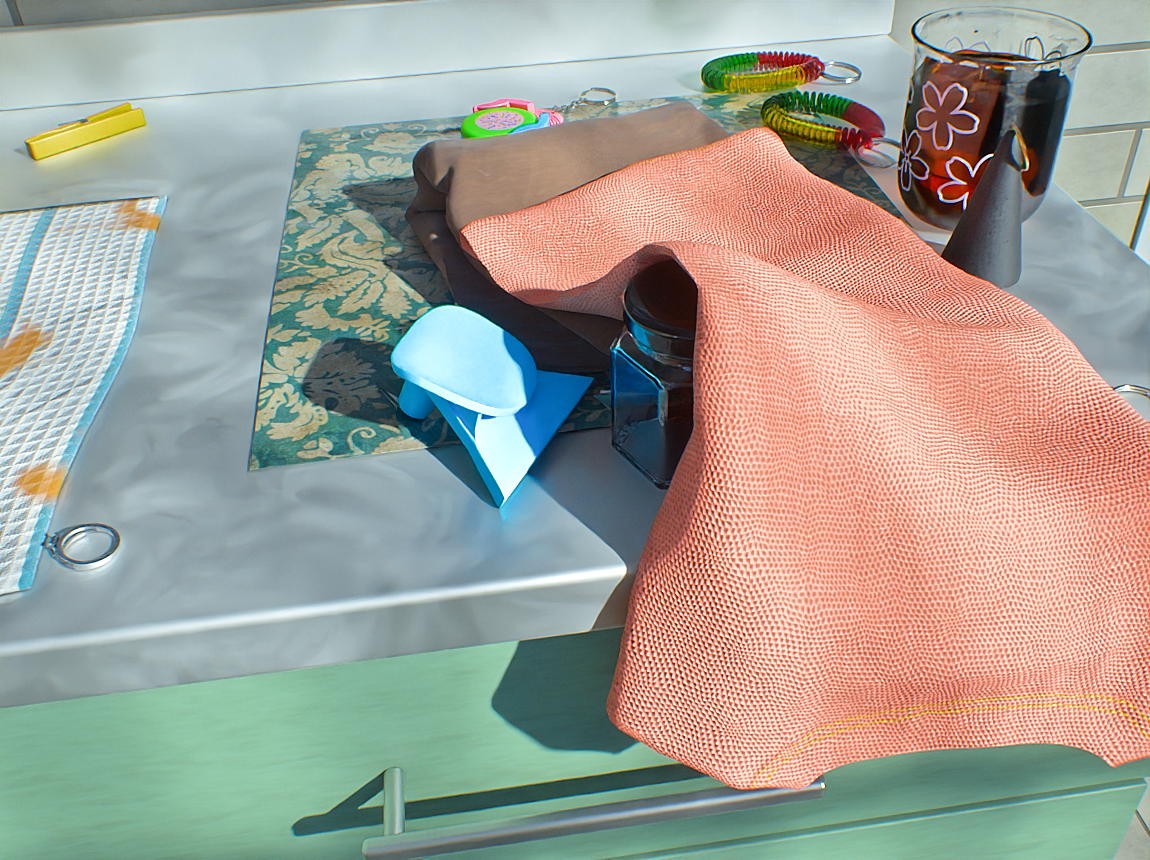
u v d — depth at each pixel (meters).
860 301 0.395
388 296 0.508
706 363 0.338
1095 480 0.377
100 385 0.457
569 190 0.545
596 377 0.449
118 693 0.397
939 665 0.366
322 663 0.370
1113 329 0.465
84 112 0.714
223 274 0.534
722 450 0.335
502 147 0.539
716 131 0.592
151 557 0.377
